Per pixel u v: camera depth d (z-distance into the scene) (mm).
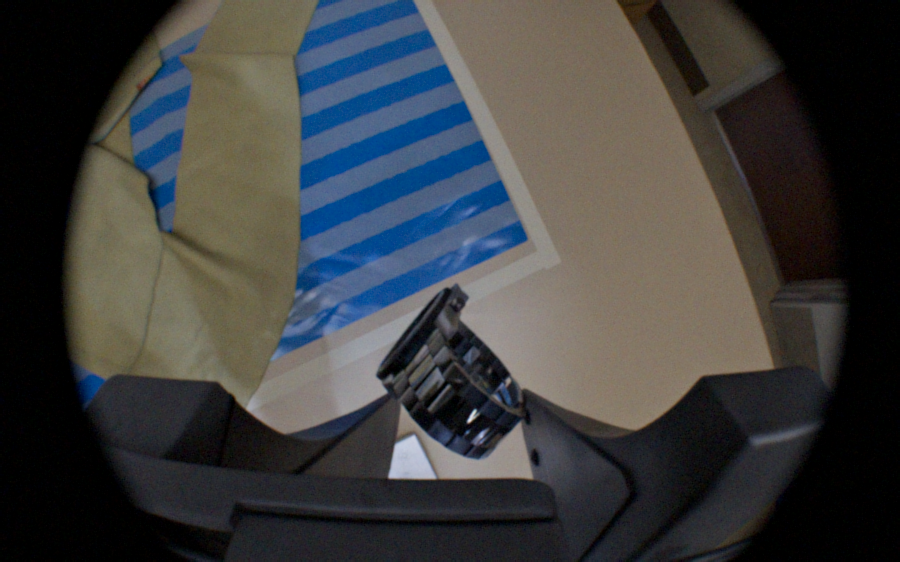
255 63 360
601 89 436
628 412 426
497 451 403
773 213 1490
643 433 53
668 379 435
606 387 423
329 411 380
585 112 431
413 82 403
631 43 445
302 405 376
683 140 450
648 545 51
